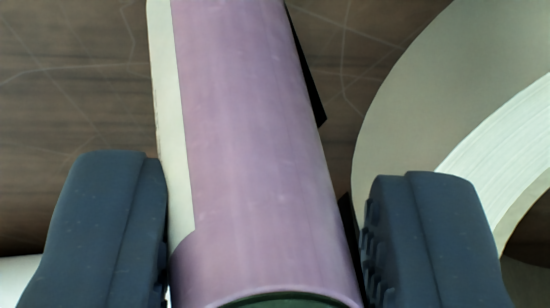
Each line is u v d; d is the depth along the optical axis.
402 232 0.099
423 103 0.143
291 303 0.087
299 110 0.109
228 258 0.090
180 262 0.095
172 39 0.118
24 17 0.139
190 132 0.105
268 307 0.087
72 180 0.104
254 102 0.106
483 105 0.131
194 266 0.092
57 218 0.098
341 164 0.169
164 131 0.110
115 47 0.145
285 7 0.130
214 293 0.088
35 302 0.084
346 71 0.154
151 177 0.105
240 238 0.091
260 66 0.111
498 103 0.129
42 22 0.140
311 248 0.091
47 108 0.152
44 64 0.146
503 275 0.186
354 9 0.145
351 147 0.166
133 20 0.142
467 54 0.139
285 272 0.088
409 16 0.147
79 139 0.157
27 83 0.148
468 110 0.134
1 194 0.164
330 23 0.147
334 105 0.159
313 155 0.104
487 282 0.092
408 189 0.107
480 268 0.094
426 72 0.145
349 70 0.154
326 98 0.157
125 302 0.085
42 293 0.085
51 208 0.168
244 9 0.119
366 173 0.160
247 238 0.091
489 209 0.144
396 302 0.092
